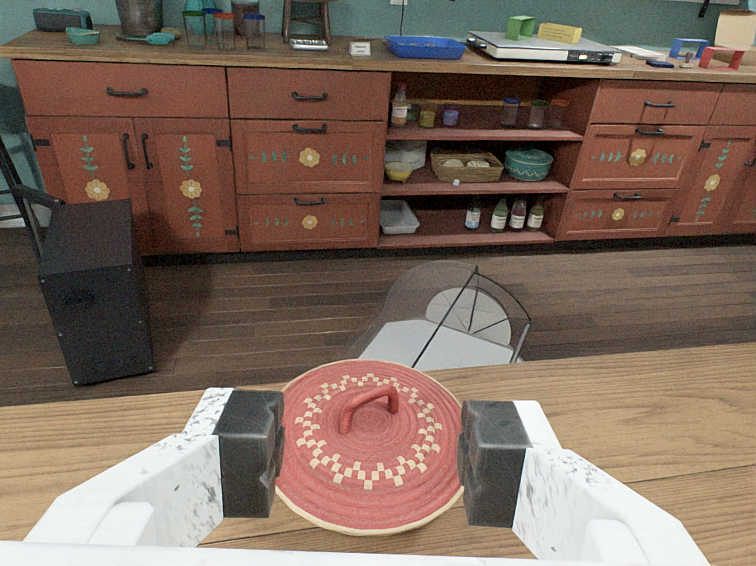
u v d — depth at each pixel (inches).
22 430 24.10
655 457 25.47
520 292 90.78
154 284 84.89
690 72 85.70
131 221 68.26
